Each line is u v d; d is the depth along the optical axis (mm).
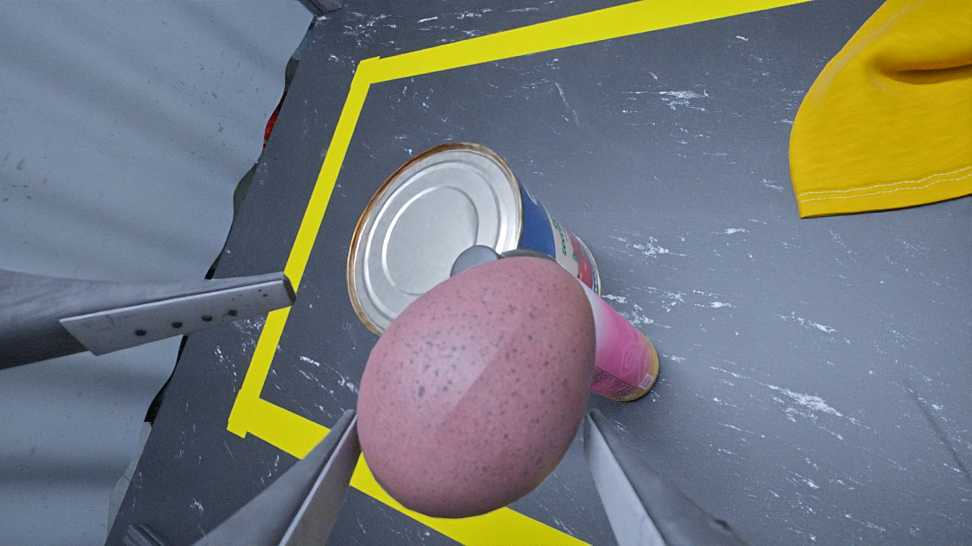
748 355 333
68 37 586
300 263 633
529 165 488
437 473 113
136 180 657
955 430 269
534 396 116
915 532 264
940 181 305
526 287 129
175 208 696
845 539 278
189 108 698
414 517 425
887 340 297
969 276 287
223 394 628
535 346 119
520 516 378
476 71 577
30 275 152
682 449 335
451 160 350
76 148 606
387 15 723
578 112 478
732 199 373
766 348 329
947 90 319
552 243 335
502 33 575
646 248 396
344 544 455
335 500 116
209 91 733
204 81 727
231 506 551
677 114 421
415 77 636
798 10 395
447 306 125
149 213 669
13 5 546
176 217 697
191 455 621
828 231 332
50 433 616
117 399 678
